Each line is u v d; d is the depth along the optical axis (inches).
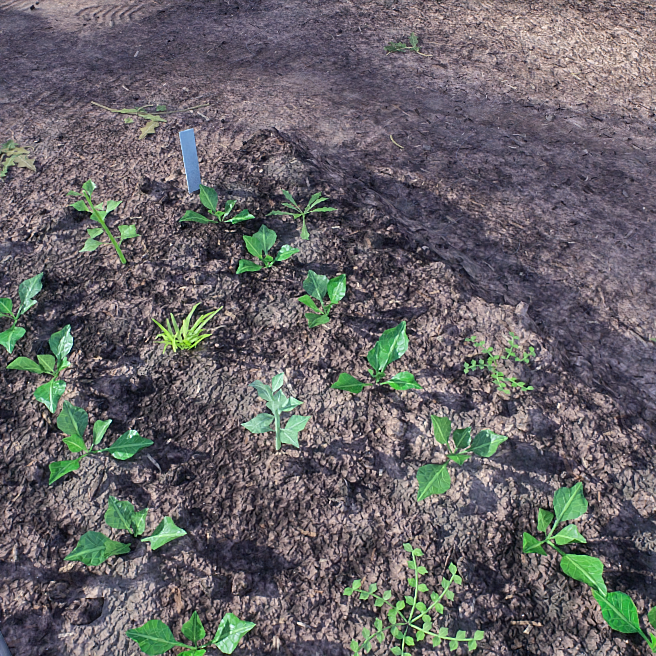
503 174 37.74
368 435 22.03
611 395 24.79
